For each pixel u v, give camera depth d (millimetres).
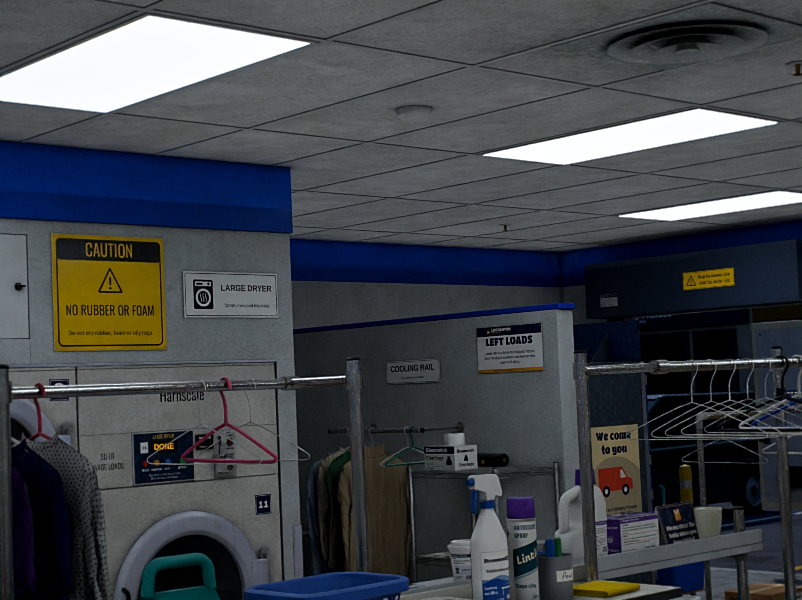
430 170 6670
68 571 2694
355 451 3187
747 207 8641
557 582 3192
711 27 4140
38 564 2796
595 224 9269
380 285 9809
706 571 5104
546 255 10994
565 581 3198
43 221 5559
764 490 13081
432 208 8082
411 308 9990
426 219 8595
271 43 4109
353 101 5009
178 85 4606
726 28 4160
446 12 3875
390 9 3820
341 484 7424
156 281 5883
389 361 7946
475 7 3837
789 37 4305
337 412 8288
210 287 6063
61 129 5271
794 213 9129
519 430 7212
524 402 7188
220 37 4015
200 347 6013
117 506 5689
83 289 5650
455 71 4588
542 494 7093
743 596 4142
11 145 5477
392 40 4159
